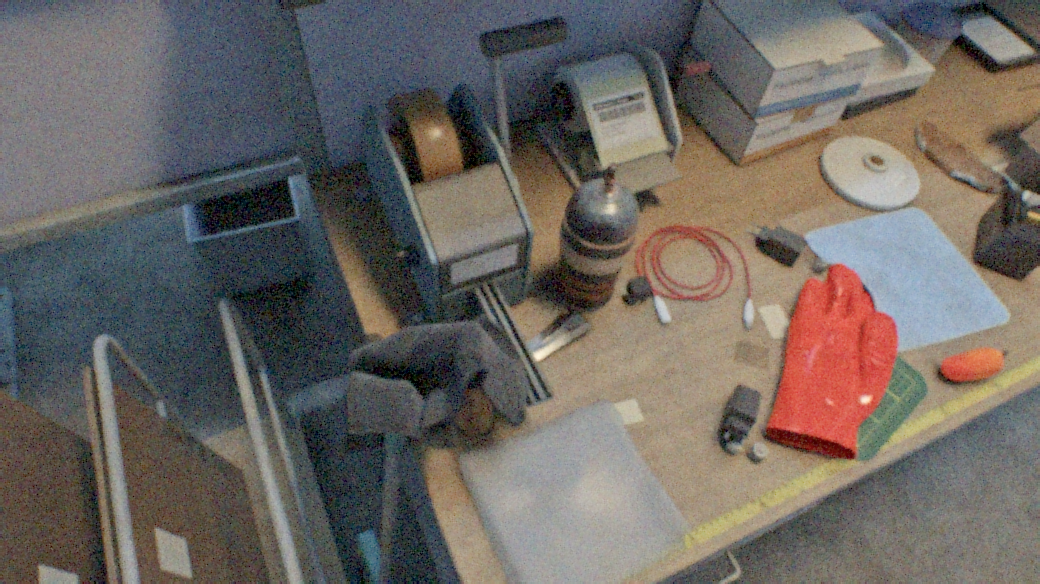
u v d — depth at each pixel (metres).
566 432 0.820
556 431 0.820
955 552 1.570
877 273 0.993
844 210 1.067
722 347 0.905
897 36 1.238
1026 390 0.902
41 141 0.928
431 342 0.690
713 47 1.073
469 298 0.850
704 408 0.851
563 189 1.051
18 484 0.977
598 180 0.799
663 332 0.912
